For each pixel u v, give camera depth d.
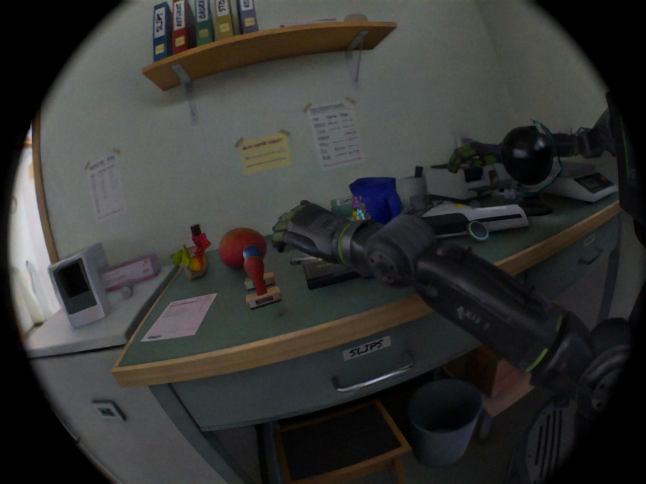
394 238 0.292
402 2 0.799
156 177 0.787
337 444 0.717
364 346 0.396
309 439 0.752
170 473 0.501
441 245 0.287
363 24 0.618
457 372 0.960
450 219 0.516
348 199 0.864
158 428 0.461
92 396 0.410
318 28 0.603
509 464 0.551
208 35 0.554
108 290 0.668
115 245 0.797
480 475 0.622
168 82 0.667
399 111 0.908
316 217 0.417
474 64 0.920
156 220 0.818
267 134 0.839
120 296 0.608
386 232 0.302
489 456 0.684
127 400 0.431
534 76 0.782
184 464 0.500
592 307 0.781
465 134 0.955
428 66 0.887
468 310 0.258
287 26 0.588
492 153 0.643
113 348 0.411
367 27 0.632
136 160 0.756
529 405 0.818
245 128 0.820
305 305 0.403
